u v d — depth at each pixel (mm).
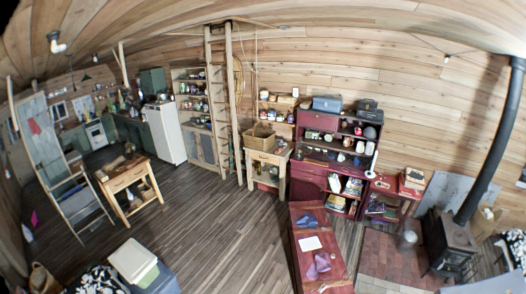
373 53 1795
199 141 3356
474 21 581
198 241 2190
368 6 922
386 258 1919
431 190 2119
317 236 1691
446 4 550
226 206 2760
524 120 1162
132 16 889
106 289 1002
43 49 693
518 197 1446
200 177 3405
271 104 2756
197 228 2371
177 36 2153
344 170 2242
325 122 2188
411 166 2179
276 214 2631
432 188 2103
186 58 3035
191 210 2659
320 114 2178
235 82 2873
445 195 2040
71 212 1773
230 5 1037
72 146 3678
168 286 1387
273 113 2671
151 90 3499
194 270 1841
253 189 3122
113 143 4801
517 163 1368
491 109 1408
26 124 1530
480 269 1468
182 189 3083
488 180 1193
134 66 3890
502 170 1529
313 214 1941
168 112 3256
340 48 1920
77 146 3774
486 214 1618
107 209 2519
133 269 1239
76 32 758
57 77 3122
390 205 2484
